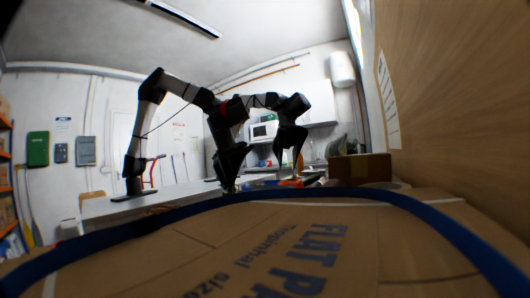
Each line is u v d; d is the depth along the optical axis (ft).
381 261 0.250
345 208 0.596
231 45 7.426
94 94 5.141
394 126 1.958
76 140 4.495
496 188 0.241
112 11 2.558
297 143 1.711
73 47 2.668
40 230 2.098
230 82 10.906
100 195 2.847
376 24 1.418
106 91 5.775
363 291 0.190
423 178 1.037
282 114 1.831
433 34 0.448
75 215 4.187
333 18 5.652
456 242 0.190
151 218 0.452
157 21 4.283
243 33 6.593
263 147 9.995
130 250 0.317
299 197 0.828
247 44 7.554
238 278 0.261
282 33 6.880
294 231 0.457
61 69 2.788
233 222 0.565
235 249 0.373
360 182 1.375
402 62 1.073
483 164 0.321
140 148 1.518
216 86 11.149
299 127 1.664
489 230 0.167
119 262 0.251
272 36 7.080
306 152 8.806
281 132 1.591
